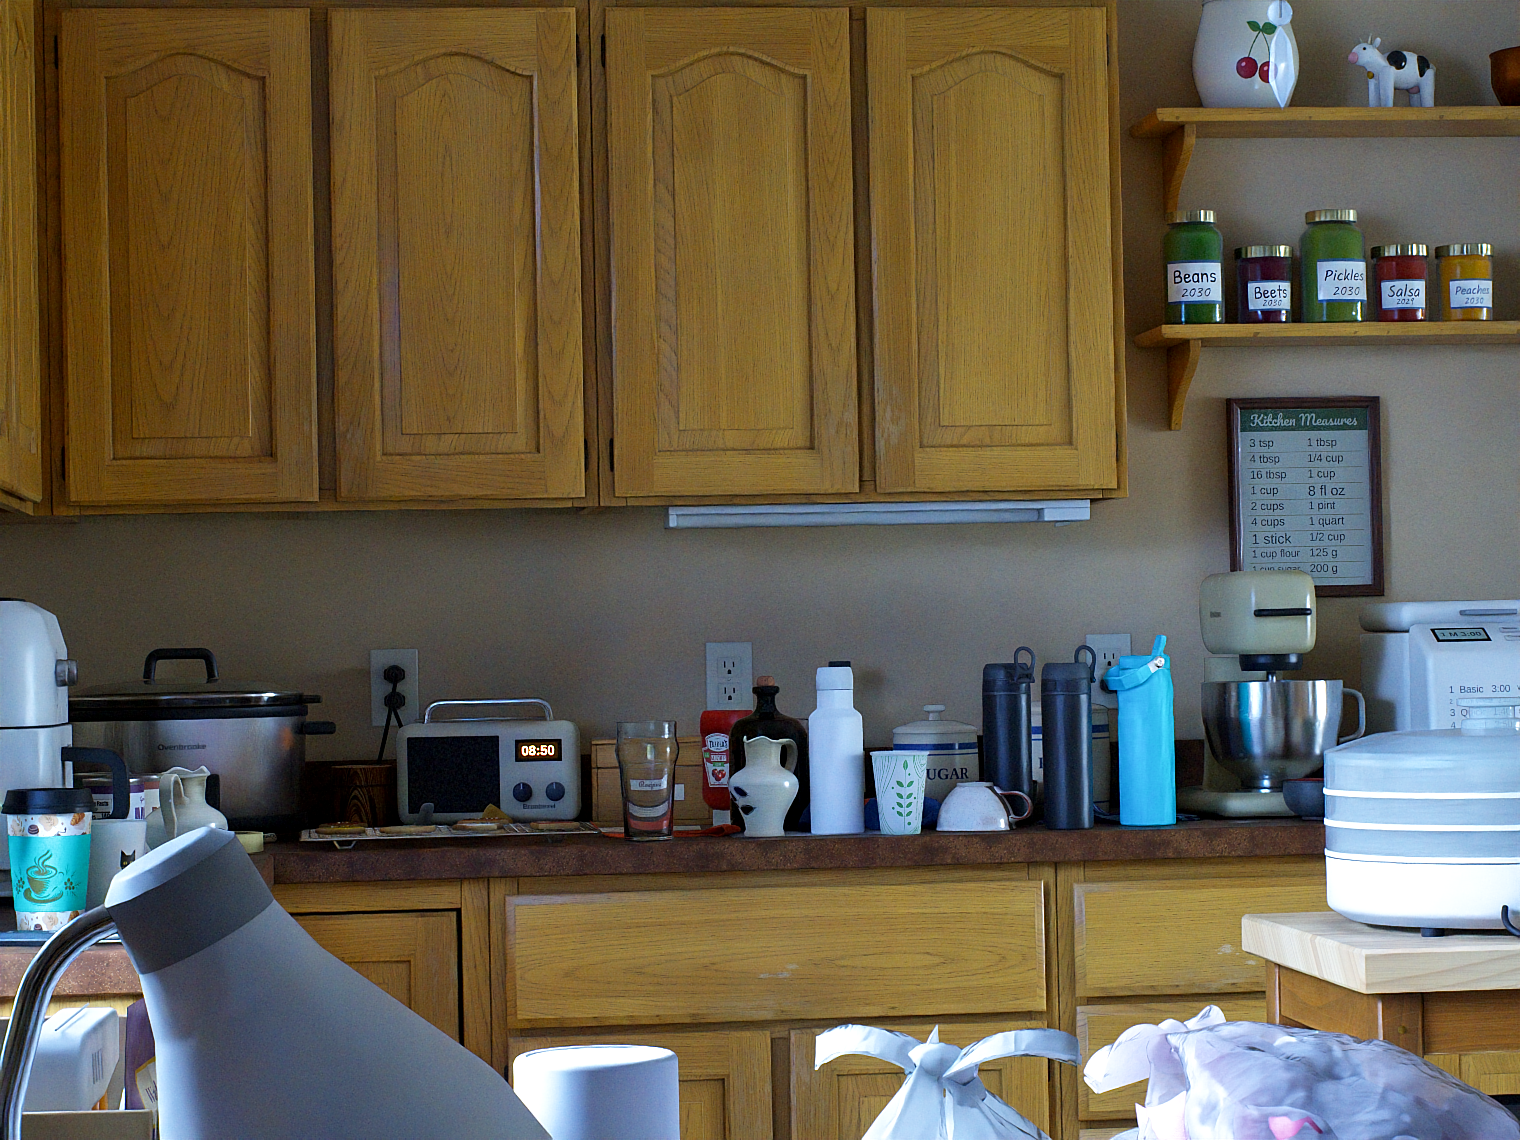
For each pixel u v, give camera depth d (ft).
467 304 16.150
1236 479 17.566
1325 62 17.723
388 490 16.089
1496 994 10.552
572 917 15.173
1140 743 15.689
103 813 13.987
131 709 15.810
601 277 16.287
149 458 15.997
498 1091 3.660
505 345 16.166
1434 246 17.764
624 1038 15.192
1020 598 17.492
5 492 14.697
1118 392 16.543
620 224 16.233
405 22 16.144
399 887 15.169
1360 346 17.711
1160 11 17.635
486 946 15.205
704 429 16.259
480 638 17.194
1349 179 17.723
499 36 16.190
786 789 15.411
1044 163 16.461
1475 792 10.732
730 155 16.299
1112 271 16.552
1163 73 17.630
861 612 17.403
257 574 17.082
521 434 16.177
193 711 15.808
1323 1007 11.168
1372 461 17.648
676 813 16.632
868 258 16.426
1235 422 17.571
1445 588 17.732
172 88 16.024
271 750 15.991
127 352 15.988
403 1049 3.608
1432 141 17.775
